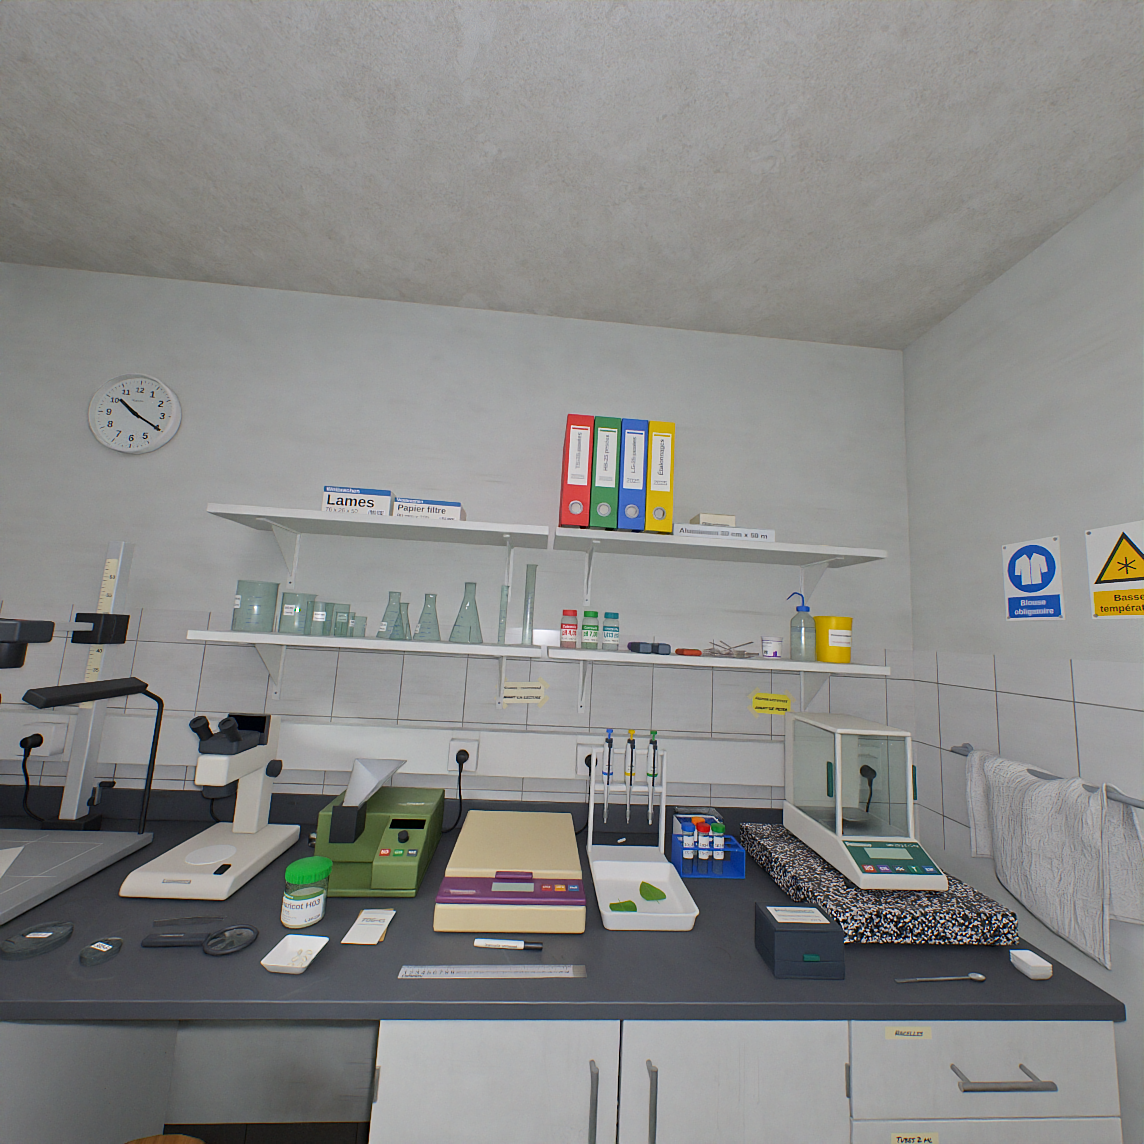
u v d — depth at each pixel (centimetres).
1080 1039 87.1
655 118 104.4
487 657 155.8
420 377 165.8
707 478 169.0
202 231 142.4
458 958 88.8
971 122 101.8
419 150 114.4
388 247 144.6
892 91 96.9
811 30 88.0
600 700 156.8
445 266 151.0
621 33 89.9
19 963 81.7
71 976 79.5
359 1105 137.8
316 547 156.1
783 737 159.8
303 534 156.3
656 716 157.5
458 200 127.3
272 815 142.0
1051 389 125.9
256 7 89.1
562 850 116.3
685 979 86.6
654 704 158.0
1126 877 102.1
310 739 144.2
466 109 104.7
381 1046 78.7
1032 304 132.4
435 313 169.0
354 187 125.1
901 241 132.5
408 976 83.4
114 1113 114.4
